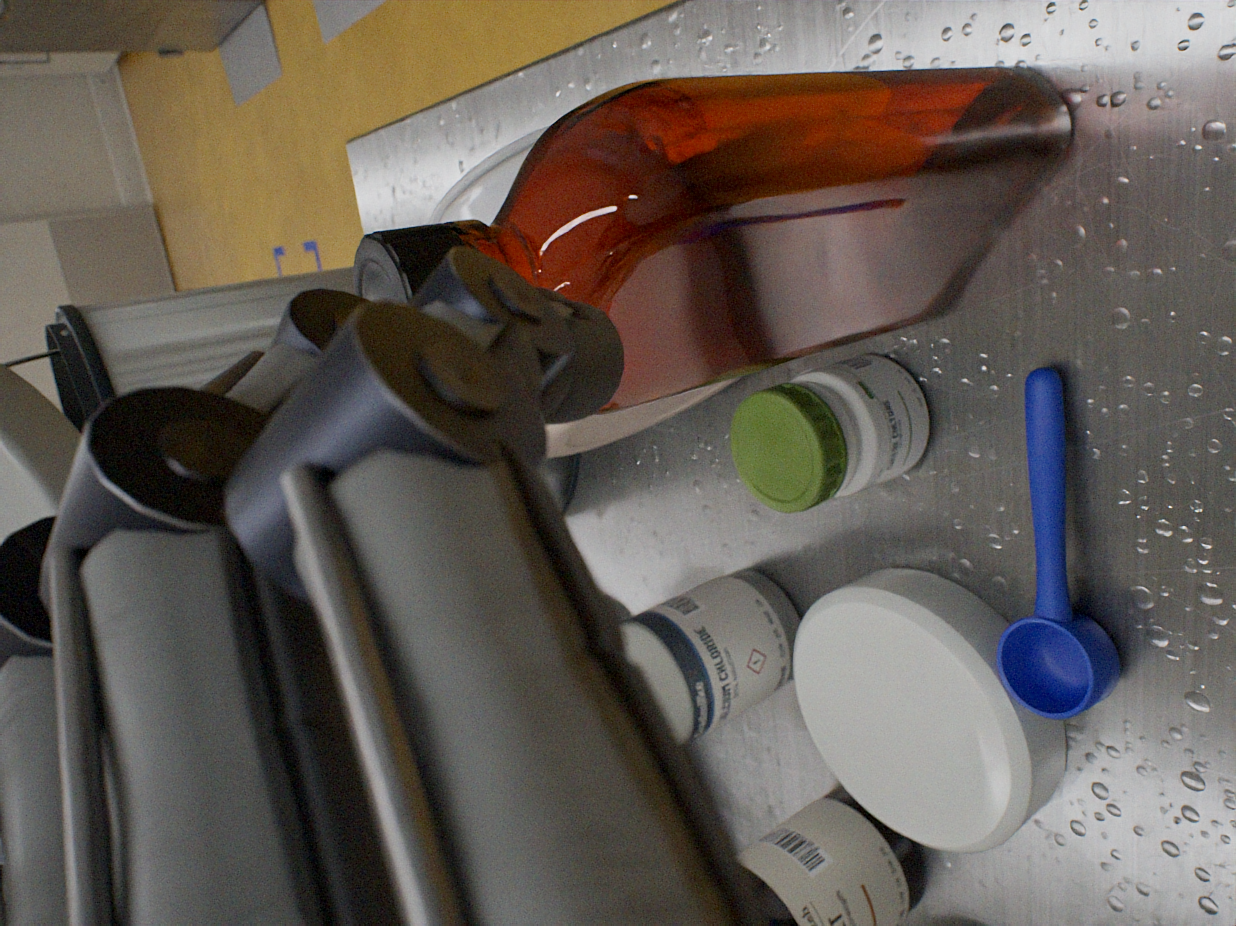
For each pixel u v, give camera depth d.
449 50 2.280
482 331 0.063
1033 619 0.303
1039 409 0.291
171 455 0.061
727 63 0.375
